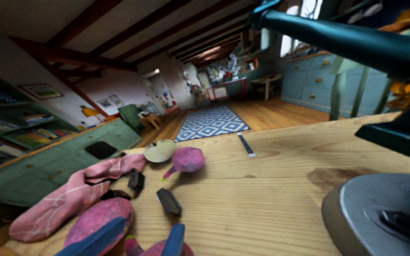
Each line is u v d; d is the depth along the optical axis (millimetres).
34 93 1314
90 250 70
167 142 266
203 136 1634
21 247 172
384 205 79
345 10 1158
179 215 148
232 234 115
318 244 93
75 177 222
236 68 2473
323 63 1145
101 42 1871
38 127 1280
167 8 1525
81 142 1323
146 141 2167
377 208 77
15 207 1030
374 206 79
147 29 1907
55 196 225
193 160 181
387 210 72
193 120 2547
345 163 148
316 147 185
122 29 1718
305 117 1320
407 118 88
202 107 3641
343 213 81
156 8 1521
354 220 76
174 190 188
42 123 1269
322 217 107
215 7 1832
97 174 252
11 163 869
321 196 123
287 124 1294
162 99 6656
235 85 3163
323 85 1229
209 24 2398
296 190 135
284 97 1969
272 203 130
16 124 1148
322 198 121
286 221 112
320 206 115
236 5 2020
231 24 2727
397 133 92
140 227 148
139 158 277
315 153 175
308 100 1481
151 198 186
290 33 159
